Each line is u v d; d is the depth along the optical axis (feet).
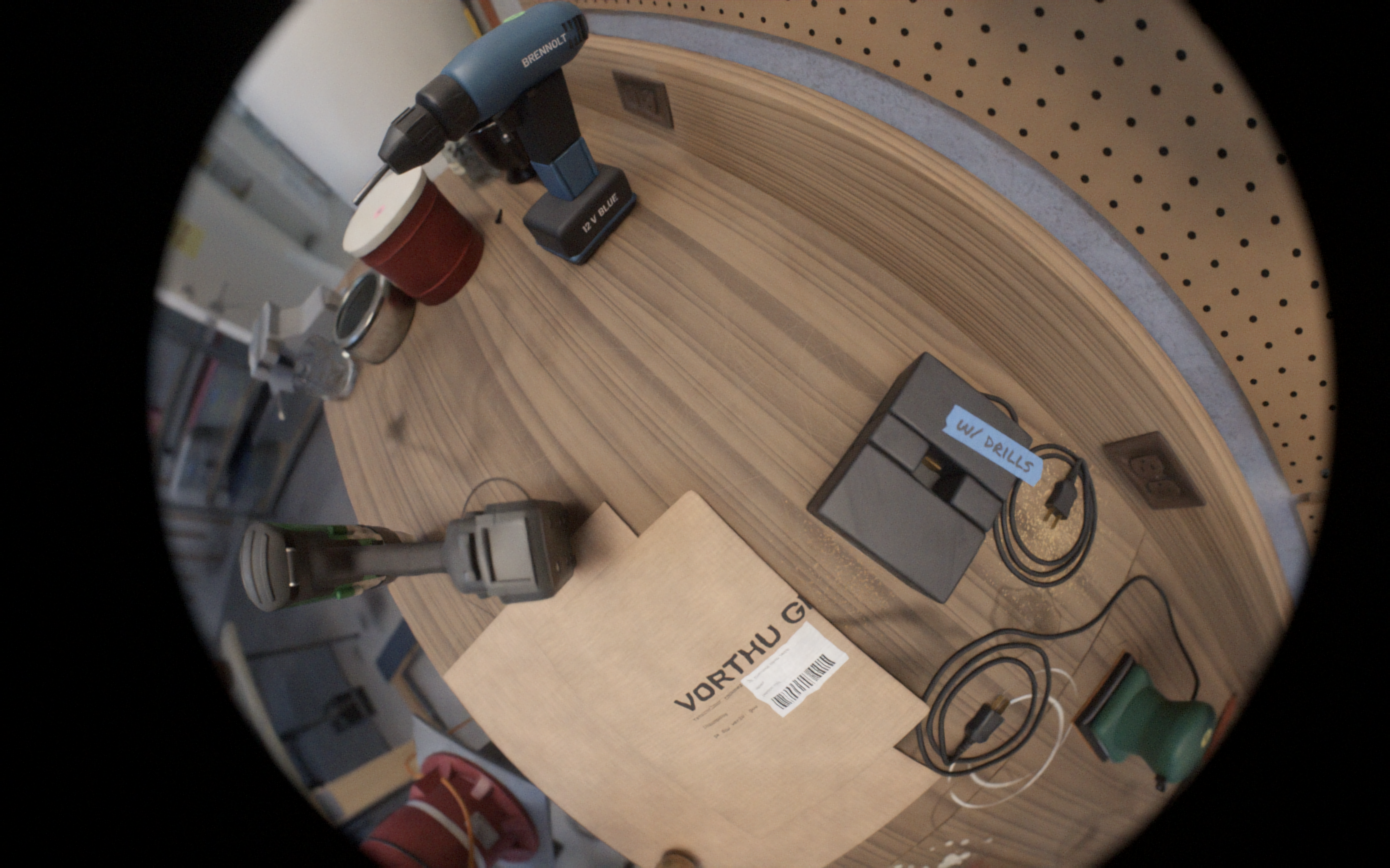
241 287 1.902
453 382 1.095
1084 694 0.658
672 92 1.086
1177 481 0.594
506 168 1.257
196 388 1.874
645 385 1.053
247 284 2.027
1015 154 0.614
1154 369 0.557
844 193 0.992
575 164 0.953
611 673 0.778
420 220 0.900
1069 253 0.656
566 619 0.829
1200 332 0.456
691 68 0.929
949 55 0.489
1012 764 0.617
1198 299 0.391
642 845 0.588
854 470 0.758
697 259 1.176
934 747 0.672
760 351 1.067
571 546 0.905
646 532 0.900
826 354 1.056
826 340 1.069
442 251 1.047
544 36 0.556
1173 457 0.580
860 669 0.767
